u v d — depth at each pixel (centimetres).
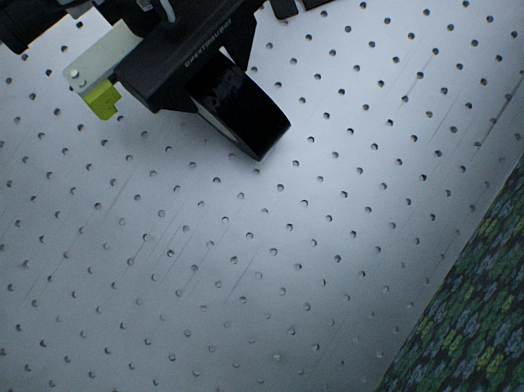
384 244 77.0
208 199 77.1
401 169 77.3
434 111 77.5
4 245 78.1
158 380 77.7
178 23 50.6
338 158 77.3
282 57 77.6
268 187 77.2
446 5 77.8
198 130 77.3
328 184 77.2
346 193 77.6
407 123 77.4
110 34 59.6
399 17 77.7
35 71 77.5
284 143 77.3
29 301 76.7
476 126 77.4
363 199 77.2
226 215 77.1
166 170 77.2
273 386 76.6
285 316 76.8
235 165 77.2
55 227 77.0
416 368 67.8
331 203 77.1
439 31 77.7
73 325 76.7
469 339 59.5
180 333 76.7
